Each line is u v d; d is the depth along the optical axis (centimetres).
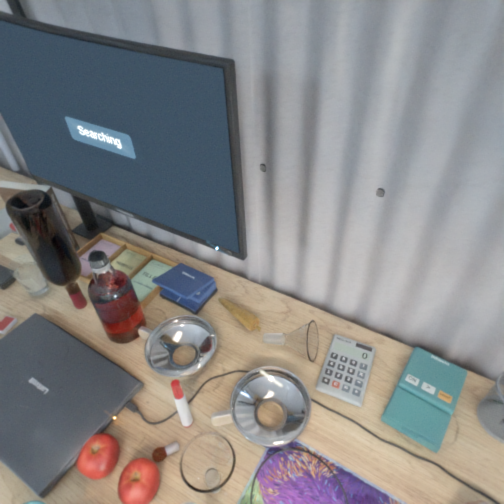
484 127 53.7
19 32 62.6
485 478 65.8
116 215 116.3
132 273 98.3
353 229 74.9
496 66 49.8
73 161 77.1
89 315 91.9
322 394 76.2
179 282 89.3
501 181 58.3
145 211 75.2
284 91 65.3
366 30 54.9
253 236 91.2
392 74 56.2
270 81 65.7
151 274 98.8
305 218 79.7
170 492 65.6
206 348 82.0
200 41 67.4
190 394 77.2
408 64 55.2
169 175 65.2
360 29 55.5
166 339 83.7
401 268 76.6
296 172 75.4
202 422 73.3
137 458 65.1
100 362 80.4
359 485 65.2
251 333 86.5
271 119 69.7
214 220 66.4
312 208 76.6
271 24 59.9
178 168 63.0
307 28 58.9
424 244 70.5
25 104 73.5
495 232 62.1
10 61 68.1
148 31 73.3
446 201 63.0
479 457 67.9
